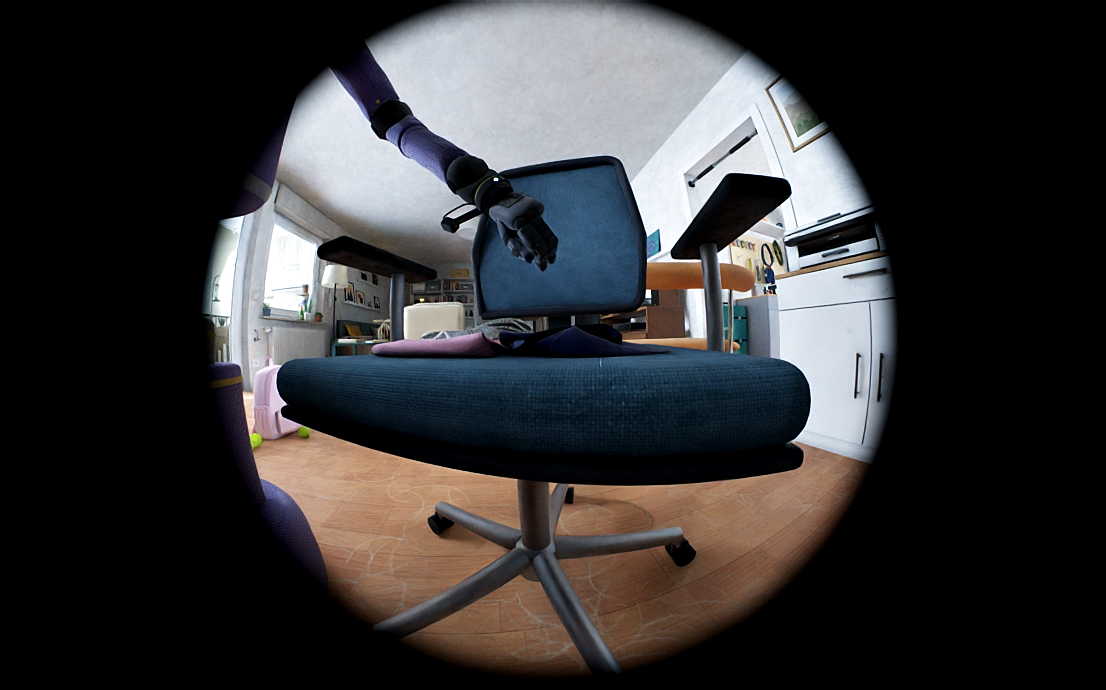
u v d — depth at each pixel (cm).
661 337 195.9
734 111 119.2
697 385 11.2
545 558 32.4
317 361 18.9
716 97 129.6
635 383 12.0
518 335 27.3
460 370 14.8
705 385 11.1
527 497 34.2
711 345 33.5
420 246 466.1
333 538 39.4
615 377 12.5
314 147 158.4
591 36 103.4
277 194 183.6
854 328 53.2
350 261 34.6
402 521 52.0
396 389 14.5
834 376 60.5
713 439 10.6
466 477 79.0
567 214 66.0
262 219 171.5
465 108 163.1
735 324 231.9
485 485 74.5
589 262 60.7
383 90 31.4
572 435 12.0
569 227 63.9
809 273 69.5
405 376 15.0
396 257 40.4
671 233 219.2
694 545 41.9
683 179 188.4
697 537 44.1
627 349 20.1
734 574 31.0
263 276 191.9
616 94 153.1
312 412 18.4
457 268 592.6
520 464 13.2
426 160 35.8
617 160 61.6
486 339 25.1
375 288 473.1
